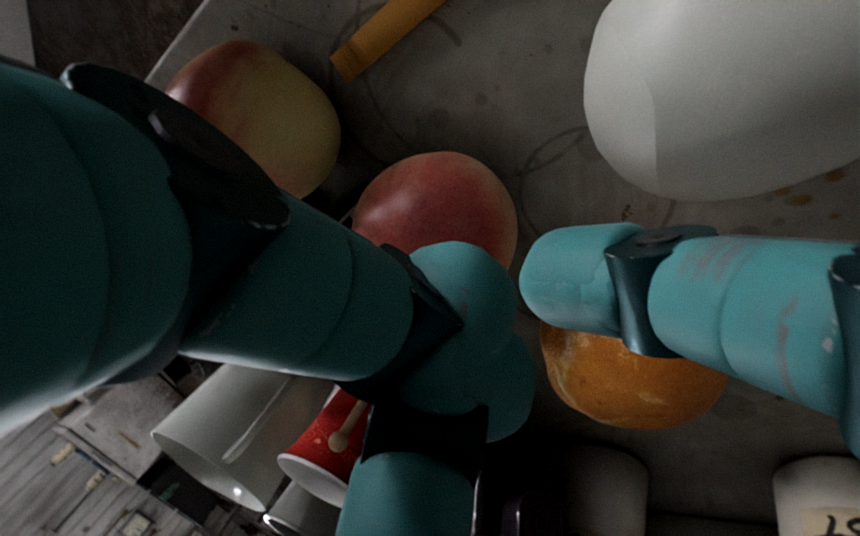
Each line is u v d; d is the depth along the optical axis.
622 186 0.197
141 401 3.862
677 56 0.096
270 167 0.193
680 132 0.103
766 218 0.180
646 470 0.320
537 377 0.313
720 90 0.094
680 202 0.191
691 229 0.067
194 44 0.246
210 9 0.227
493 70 0.188
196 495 4.171
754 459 0.275
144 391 3.897
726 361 0.051
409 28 0.188
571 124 0.189
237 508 4.369
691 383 0.191
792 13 0.084
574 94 0.181
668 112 0.101
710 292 0.050
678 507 0.348
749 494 0.300
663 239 0.064
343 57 0.210
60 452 3.438
